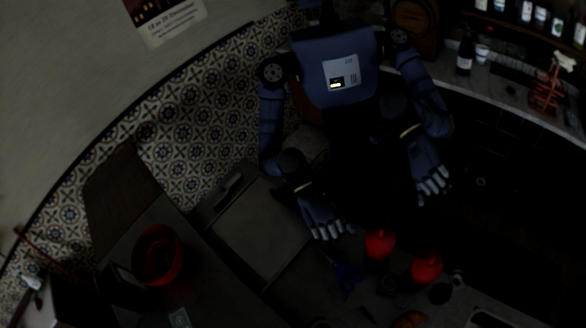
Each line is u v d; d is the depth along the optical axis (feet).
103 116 3.746
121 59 3.601
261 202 3.093
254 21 5.501
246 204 3.131
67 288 3.596
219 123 6.047
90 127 3.597
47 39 2.277
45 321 2.413
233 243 2.798
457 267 4.249
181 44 4.428
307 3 1.943
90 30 2.873
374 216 4.785
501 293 3.475
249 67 6.030
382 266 2.122
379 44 2.365
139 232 2.540
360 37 2.327
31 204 2.854
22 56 1.991
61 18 2.320
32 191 2.841
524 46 3.093
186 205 6.172
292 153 1.940
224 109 5.994
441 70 4.032
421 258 1.600
